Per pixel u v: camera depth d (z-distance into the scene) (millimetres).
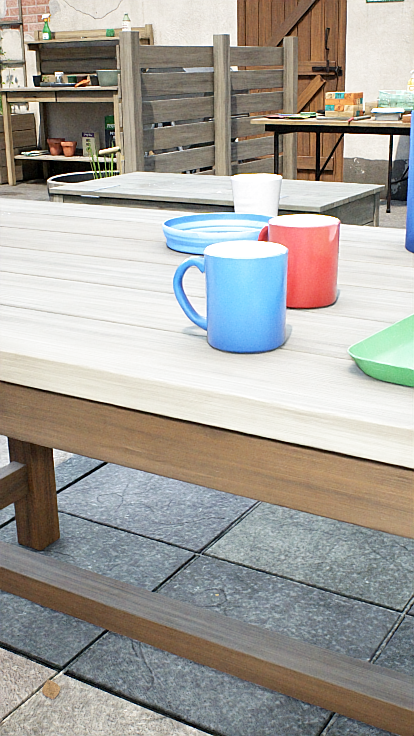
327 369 797
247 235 1258
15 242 1401
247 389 752
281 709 1487
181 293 872
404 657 1611
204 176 3659
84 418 913
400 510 753
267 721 1460
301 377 778
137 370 803
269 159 5681
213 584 1855
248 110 5358
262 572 1904
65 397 919
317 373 787
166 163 4705
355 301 1019
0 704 1509
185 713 1483
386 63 6636
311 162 7169
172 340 888
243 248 881
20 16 8235
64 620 1740
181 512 2156
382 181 6920
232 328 833
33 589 1523
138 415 874
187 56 4717
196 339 890
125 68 4231
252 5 7062
